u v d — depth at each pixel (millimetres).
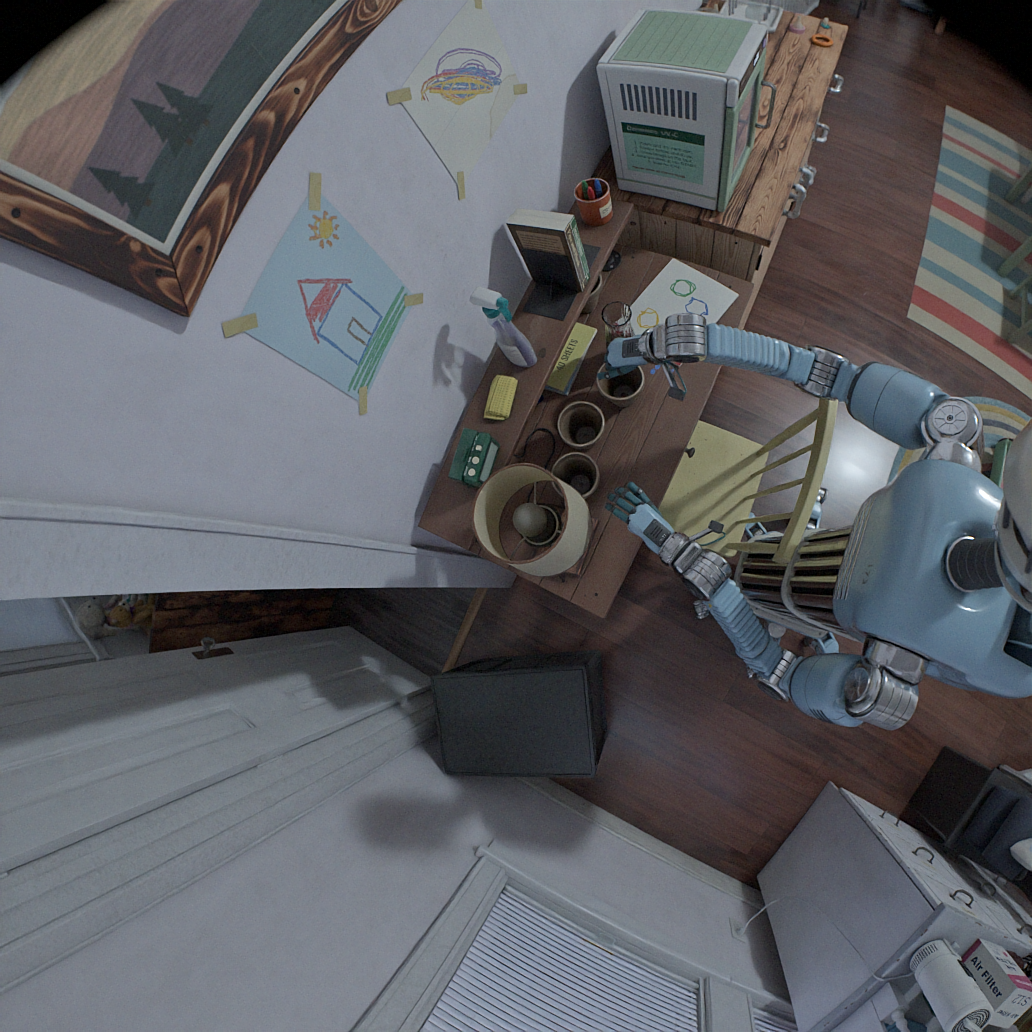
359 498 777
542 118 531
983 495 369
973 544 363
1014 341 958
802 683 657
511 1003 840
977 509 373
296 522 662
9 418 222
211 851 771
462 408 920
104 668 963
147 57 114
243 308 385
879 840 1041
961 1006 463
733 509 1169
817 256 1257
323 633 1953
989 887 943
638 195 797
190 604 1384
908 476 458
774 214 697
